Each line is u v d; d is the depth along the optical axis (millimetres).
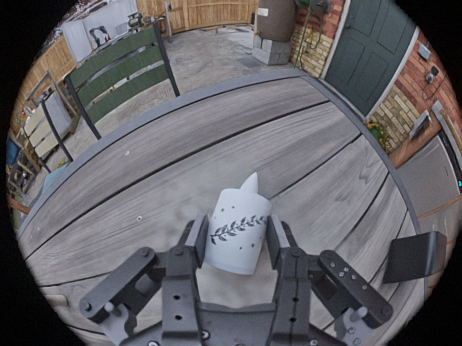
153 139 184
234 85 242
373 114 1172
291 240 83
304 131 198
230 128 194
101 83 330
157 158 171
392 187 160
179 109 211
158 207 144
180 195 152
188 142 182
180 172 164
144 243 125
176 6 2224
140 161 168
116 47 281
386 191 157
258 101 222
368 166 176
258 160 173
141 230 131
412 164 565
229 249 89
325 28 1016
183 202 149
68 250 95
